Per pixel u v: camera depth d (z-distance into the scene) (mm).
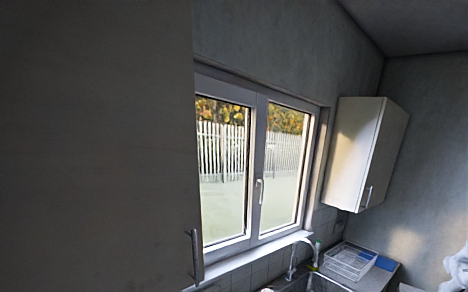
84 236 391
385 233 2028
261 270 1384
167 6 370
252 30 807
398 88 1685
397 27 1249
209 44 713
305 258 1816
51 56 296
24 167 311
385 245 2056
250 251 1317
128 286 481
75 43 308
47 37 289
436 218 1743
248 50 821
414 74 1602
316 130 1445
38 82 295
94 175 373
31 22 276
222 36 735
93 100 341
